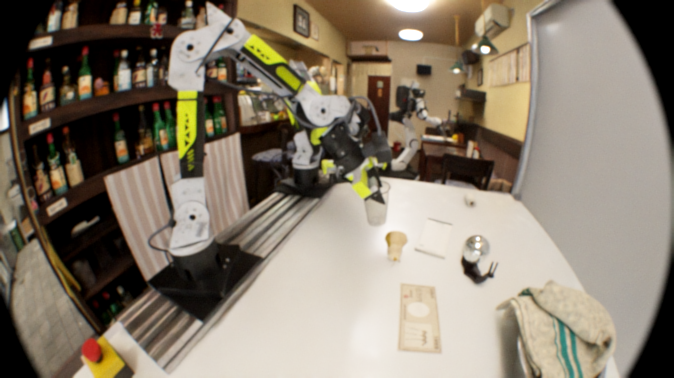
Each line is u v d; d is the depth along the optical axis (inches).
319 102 14.80
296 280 17.79
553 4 12.03
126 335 10.20
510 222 25.62
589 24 7.38
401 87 101.39
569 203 17.82
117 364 6.76
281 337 12.83
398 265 19.41
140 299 12.07
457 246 21.59
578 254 14.72
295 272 18.68
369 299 15.95
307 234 24.13
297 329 13.48
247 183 84.32
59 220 21.69
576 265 14.67
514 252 19.73
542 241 20.88
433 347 11.71
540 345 7.10
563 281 14.26
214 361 10.55
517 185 32.03
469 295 15.41
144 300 12.32
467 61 111.38
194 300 12.82
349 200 32.13
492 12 60.32
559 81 17.85
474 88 127.27
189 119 10.73
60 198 18.12
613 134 9.22
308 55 212.31
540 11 15.63
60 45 9.92
